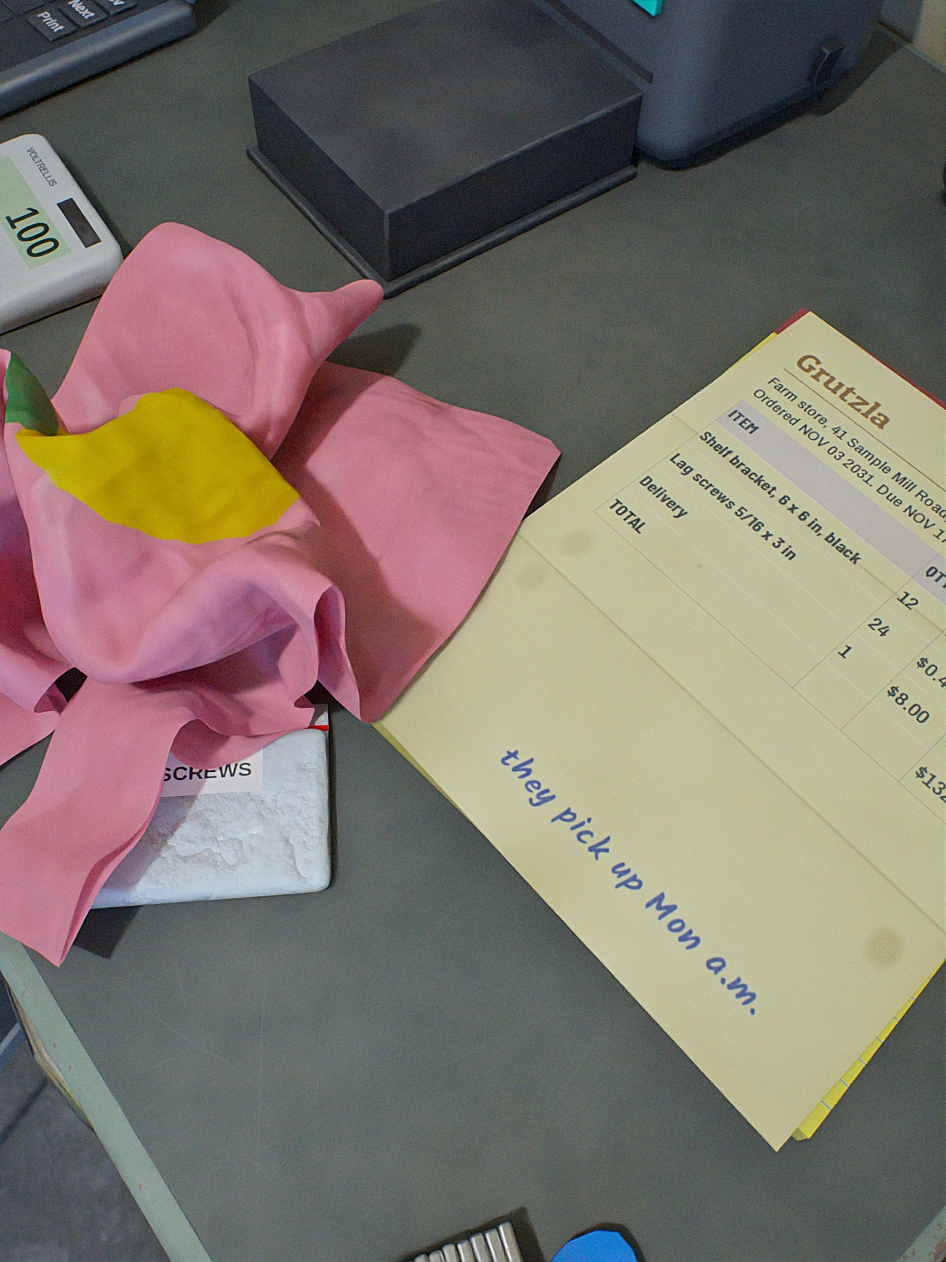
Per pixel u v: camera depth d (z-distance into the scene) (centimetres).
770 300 51.8
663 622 41.2
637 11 49.5
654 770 38.2
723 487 44.5
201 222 52.6
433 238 50.0
